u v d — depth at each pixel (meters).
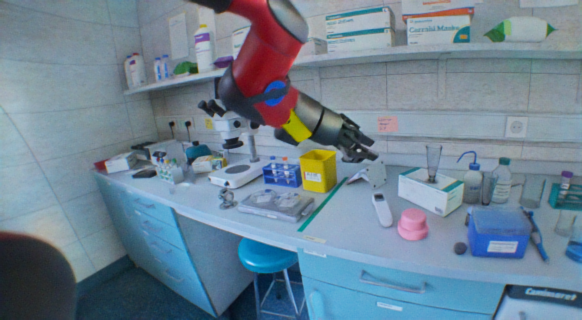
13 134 1.012
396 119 0.971
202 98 1.458
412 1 0.644
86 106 1.277
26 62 1.037
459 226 0.589
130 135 1.581
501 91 0.822
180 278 1.110
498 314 0.468
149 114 1.722
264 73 0.332
